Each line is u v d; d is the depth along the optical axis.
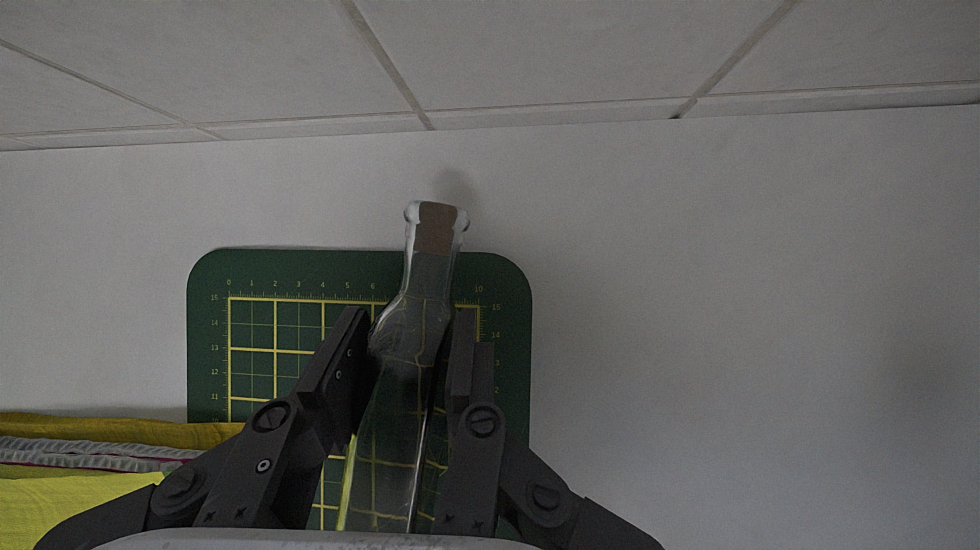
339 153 0.162
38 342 0.187
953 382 0.132
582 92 0.122
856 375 0.136
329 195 0.163
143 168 0.176
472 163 0.154
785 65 0.106
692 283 0.143
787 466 0.141
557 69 0.108
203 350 0.171
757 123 0.139
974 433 0.132
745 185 0.140
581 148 0.148
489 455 0.079
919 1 0.080
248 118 0.145
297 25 0.089
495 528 0.086
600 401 0.149
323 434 0.097
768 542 0.142
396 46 0.098
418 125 0.151
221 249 0.168
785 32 0.091
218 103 0.132
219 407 0.170
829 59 0.103
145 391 0.179
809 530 0.140
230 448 0.086
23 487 0.156
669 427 0.146
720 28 0.089
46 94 0.126
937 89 0.120
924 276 0.132
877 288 0.135
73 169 0.181
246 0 0.081
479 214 0.154
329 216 0.163
